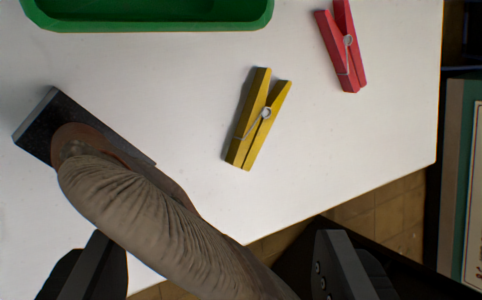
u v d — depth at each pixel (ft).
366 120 1.202
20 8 0.686
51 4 0.707
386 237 6.194
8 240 0.757
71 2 0.722
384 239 6.179
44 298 0.285
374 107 1.208
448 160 5.864
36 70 0.719
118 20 0.672
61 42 0.730
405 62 1.237
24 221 0.764
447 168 5.912
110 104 0.800
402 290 3.957
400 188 6.106
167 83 0.852
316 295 0.363
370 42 1.139
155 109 0.851
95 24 0.601
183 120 0.890
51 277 0.306
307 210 1.155
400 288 3.982
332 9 1.042
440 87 5.821
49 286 0.297
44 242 0.792
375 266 0.328
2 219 0.744
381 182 1.304
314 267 0.372
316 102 1.083
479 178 5.525
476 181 5.573
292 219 1.132
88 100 0.777
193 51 0.867
